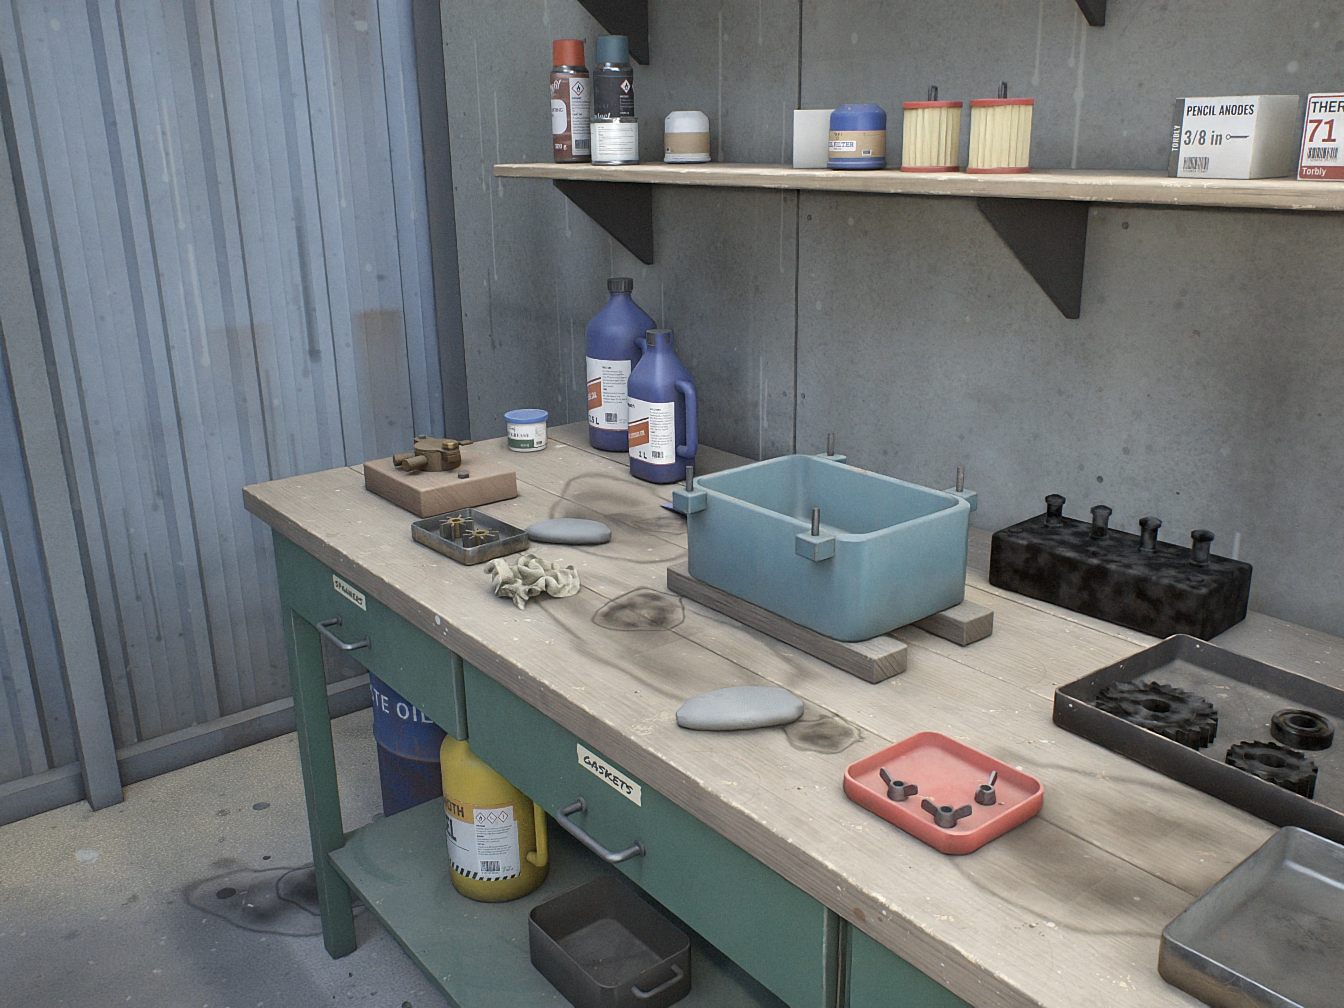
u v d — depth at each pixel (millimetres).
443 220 2762
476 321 2704
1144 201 1110
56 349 2447
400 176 2858
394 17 2761
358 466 1984
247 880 2341
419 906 1903
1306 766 970
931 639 1281
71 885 2336
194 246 2595
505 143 2453
